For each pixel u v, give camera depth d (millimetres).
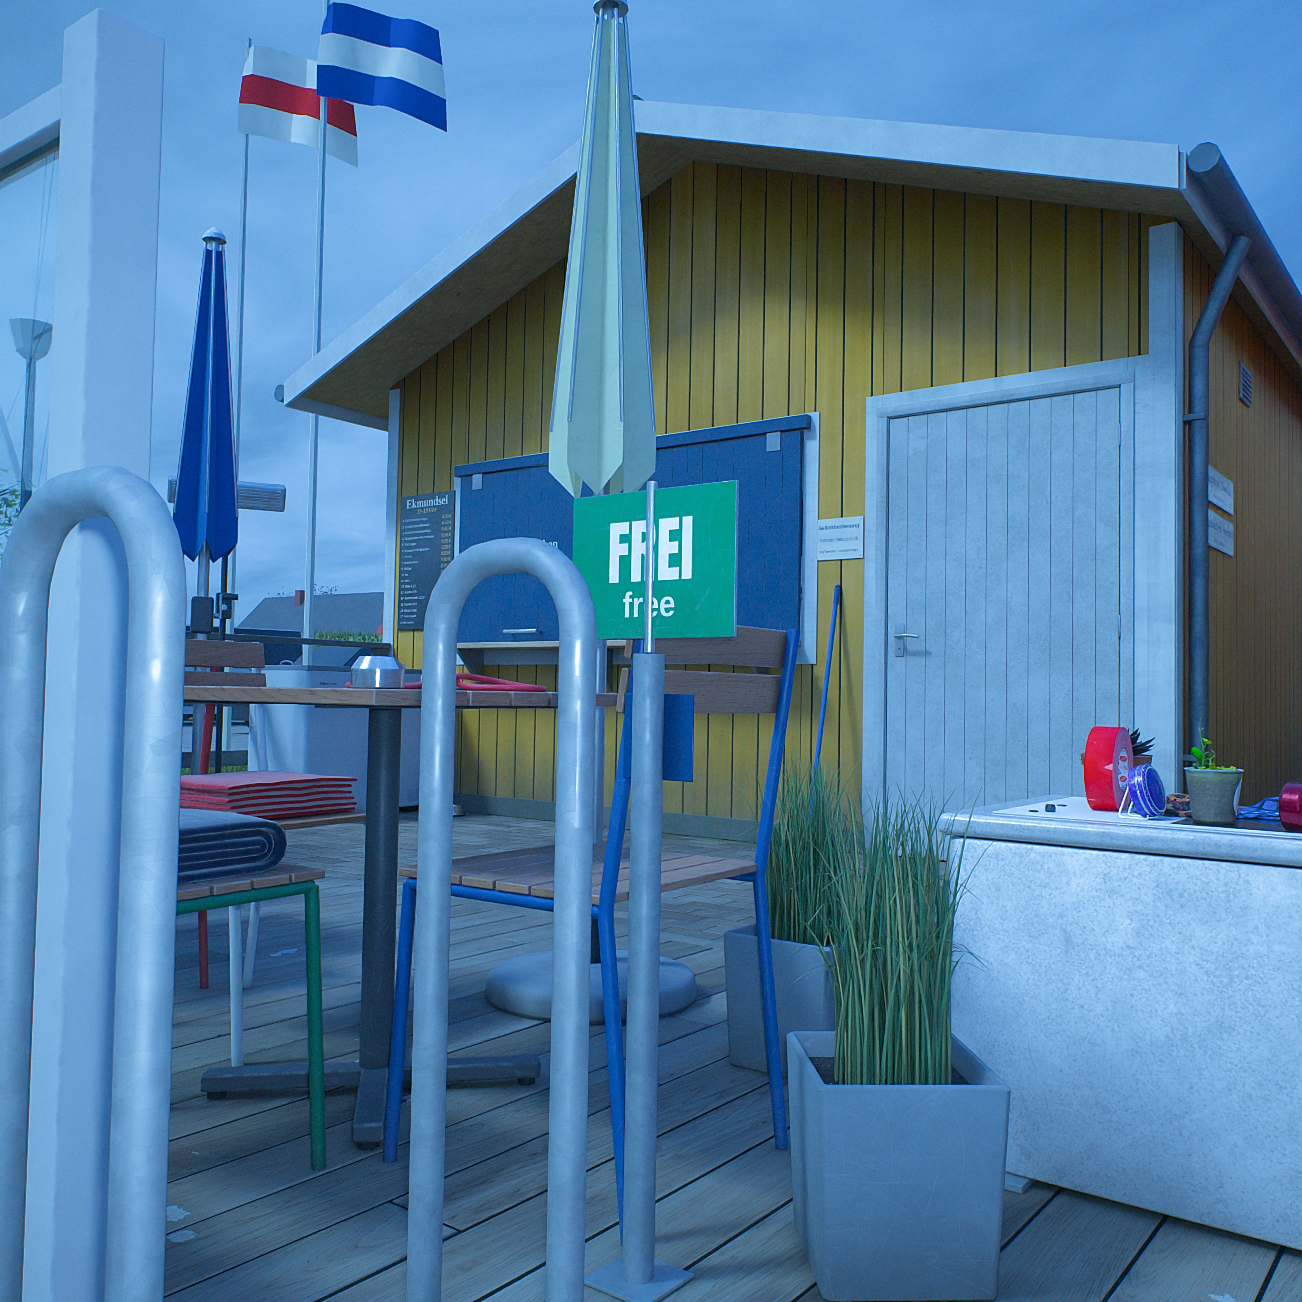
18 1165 775
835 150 5104
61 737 1106
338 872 4671
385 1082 2042
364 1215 1623
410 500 7518
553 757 6708
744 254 6059
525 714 6852
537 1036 2487
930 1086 1418
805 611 5744
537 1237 1570
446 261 6584
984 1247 1419
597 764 2832
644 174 6289
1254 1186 1574
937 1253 1416
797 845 2297
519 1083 2177
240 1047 2254
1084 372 4976
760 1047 2275
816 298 5790
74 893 1096
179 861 1631
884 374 5547
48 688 1126
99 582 1118
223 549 4413
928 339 5419
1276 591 6586
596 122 2866
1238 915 1599
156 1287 671
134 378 1148
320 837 5759
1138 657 4795
